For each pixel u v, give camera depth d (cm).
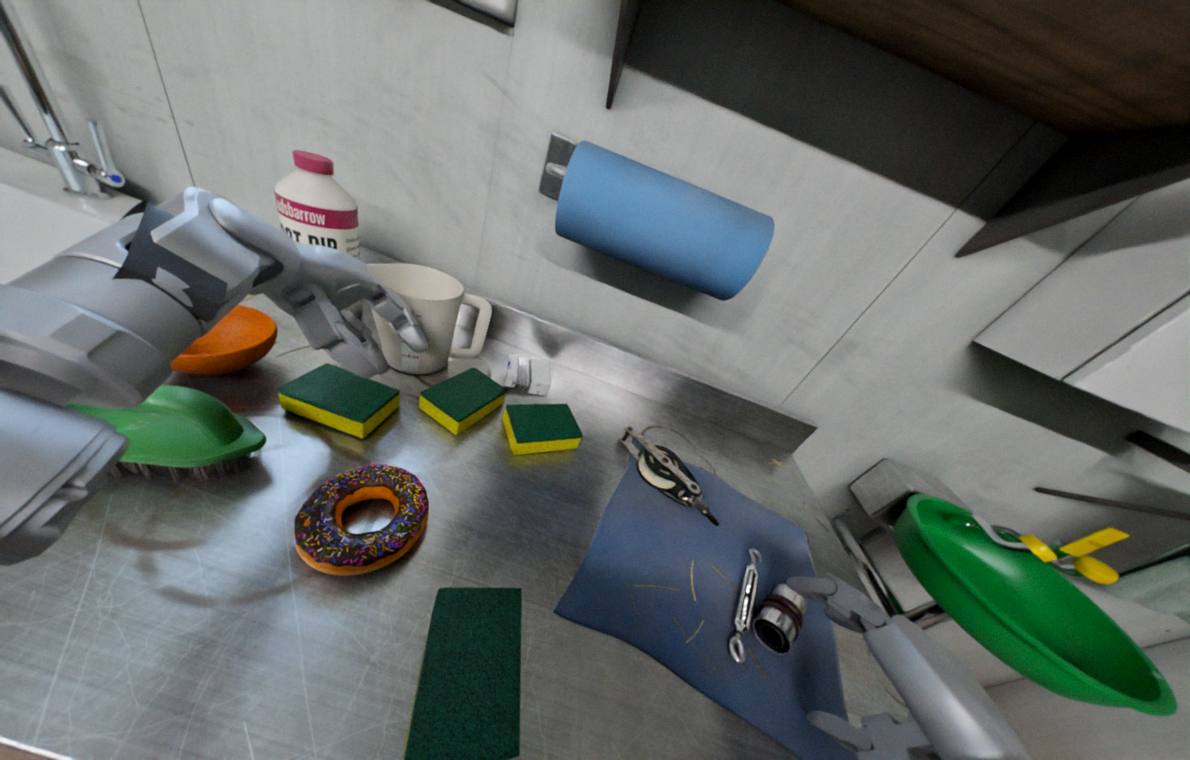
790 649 32.2
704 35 40.4
